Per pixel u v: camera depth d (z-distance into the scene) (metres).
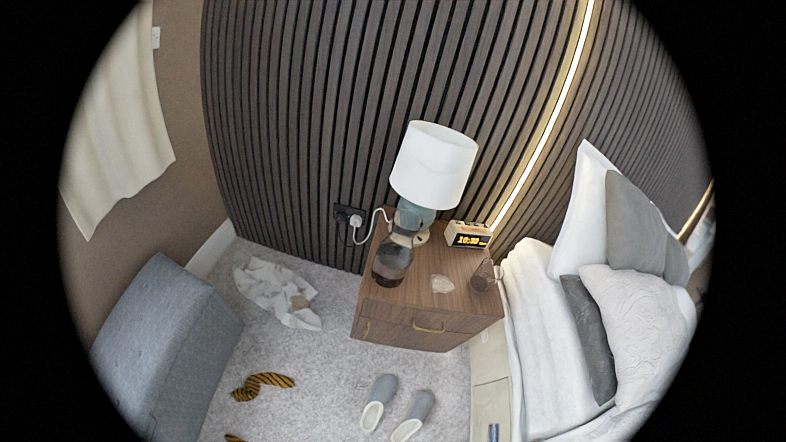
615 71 0.290
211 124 0.657
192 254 0.763
